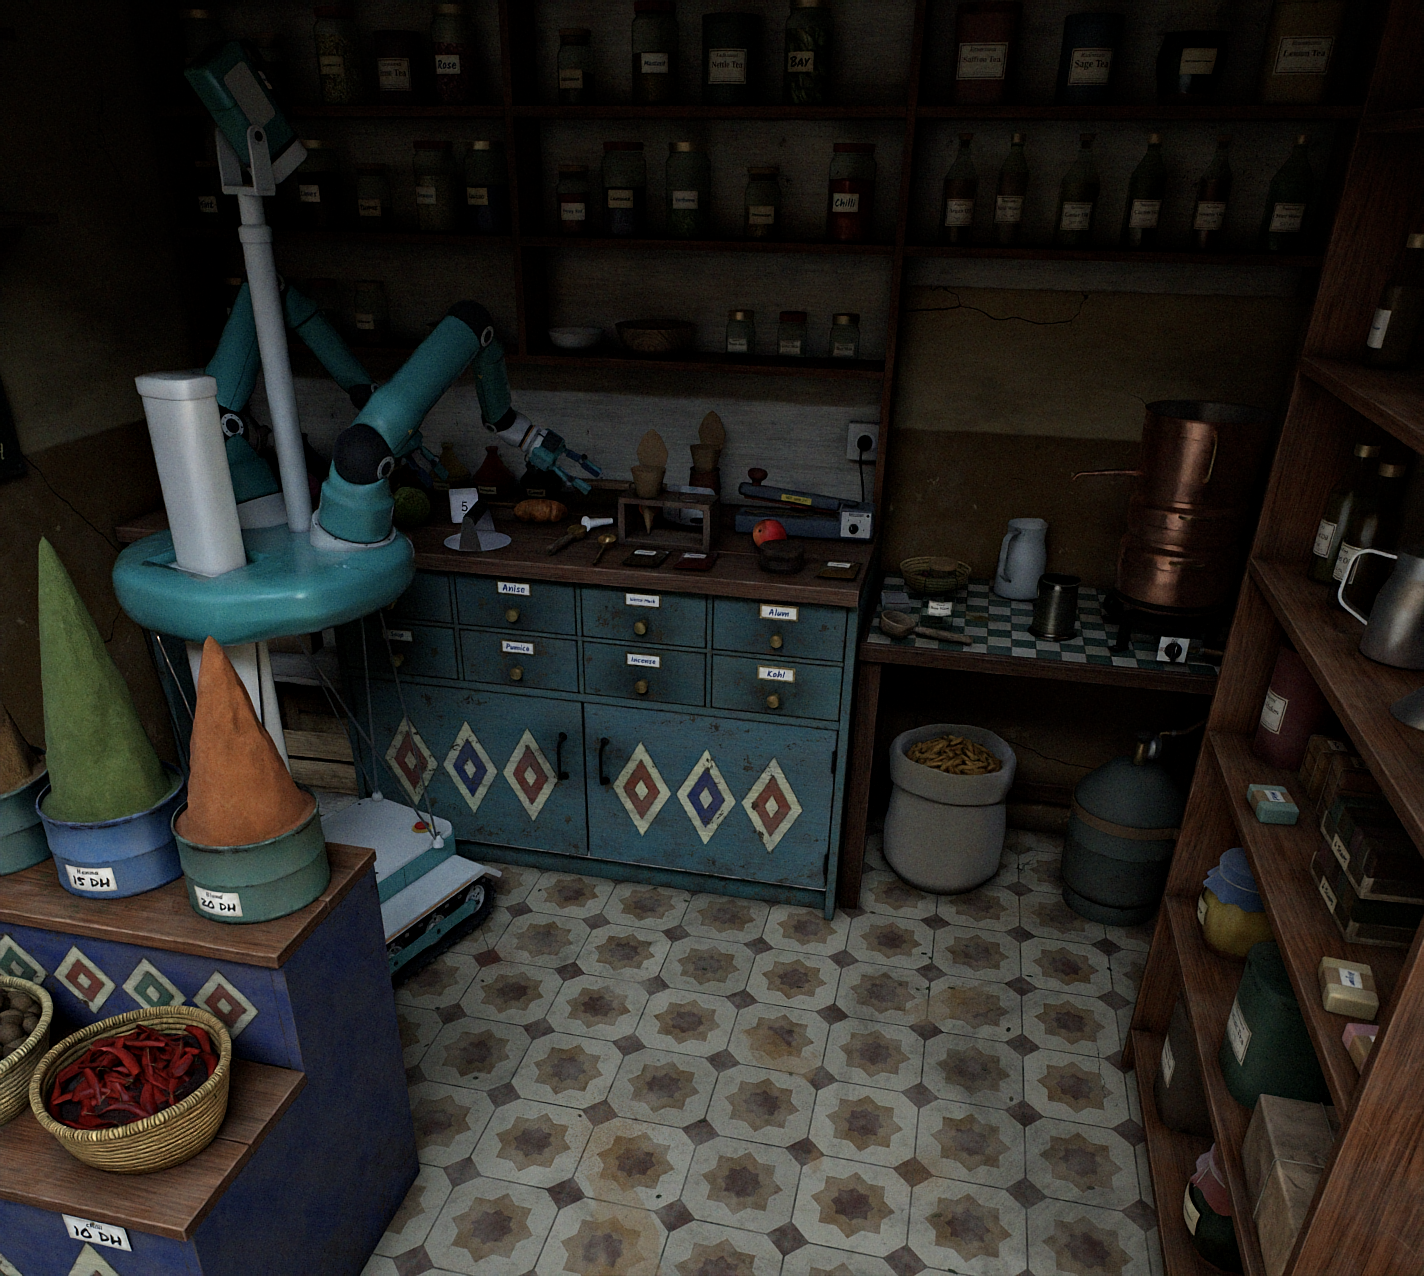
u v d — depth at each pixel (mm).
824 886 2704
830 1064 2308
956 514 2773
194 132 2737
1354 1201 1184
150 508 2779
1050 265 2468
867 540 2584
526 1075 2272
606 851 2807
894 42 2346
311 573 2016
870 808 3140
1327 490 1725
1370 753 1209
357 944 1713
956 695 2992
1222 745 1887
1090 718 2935
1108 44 2157
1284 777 1790
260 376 3024
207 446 1945
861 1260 1896
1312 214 2315
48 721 1528
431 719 2746
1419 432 1185
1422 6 1440
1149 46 2250
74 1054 1506
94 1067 1443
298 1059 1595
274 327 2048
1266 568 1749
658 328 2703
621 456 2893
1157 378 2531
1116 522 2694
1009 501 2729
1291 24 2070
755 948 2646
